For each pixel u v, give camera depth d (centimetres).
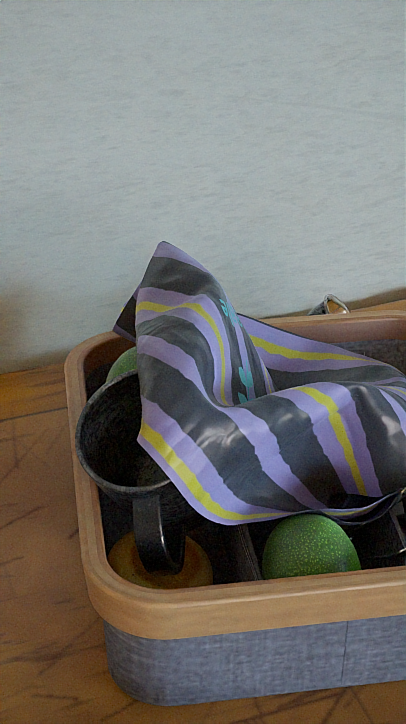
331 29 104.6
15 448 97.3
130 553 78.4
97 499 75.9
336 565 72.1
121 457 81.8
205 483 71.3
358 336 96.5
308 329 95.4
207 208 109.3
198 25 100.1
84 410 77.1
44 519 89.5
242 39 102.1
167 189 106.9
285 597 68.6
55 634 79.2
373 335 96.7
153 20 98.5
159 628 68.8
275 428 72.7
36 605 81.6
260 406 72.7
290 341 94.9
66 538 87.6
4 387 105.1
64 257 106.7
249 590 68.7
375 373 90.5
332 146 110.6
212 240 111.2
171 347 74.3
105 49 98.3
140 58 99.8
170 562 74.2
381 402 76.8
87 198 104.6
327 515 74.9
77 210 104.8
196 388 71.3
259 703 74.2
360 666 74.3
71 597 82.3
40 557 85.8
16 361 110.5
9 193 101.8
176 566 75.3
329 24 104.3
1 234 103.5
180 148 105.3
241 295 115.5
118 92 100.6
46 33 96.0
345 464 79.5
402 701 74.4
